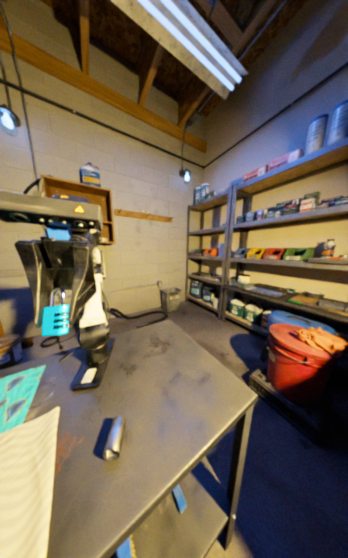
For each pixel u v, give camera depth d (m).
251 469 0.628
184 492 0.469
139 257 2.079
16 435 0.264
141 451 0.247
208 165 2.318
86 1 0.996
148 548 0.381
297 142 1.351
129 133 1.730
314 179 1.276
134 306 2.176
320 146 1.053
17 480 0.213
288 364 0.785
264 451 0.684
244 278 1.739
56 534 0.175
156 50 1.241
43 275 0.202
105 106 1.562
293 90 1.340
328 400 0.811
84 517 0.186
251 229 1.801
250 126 1.701
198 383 0.374
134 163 1.819
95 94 1.472
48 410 0.310
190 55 1.067
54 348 1.396
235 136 1.875
